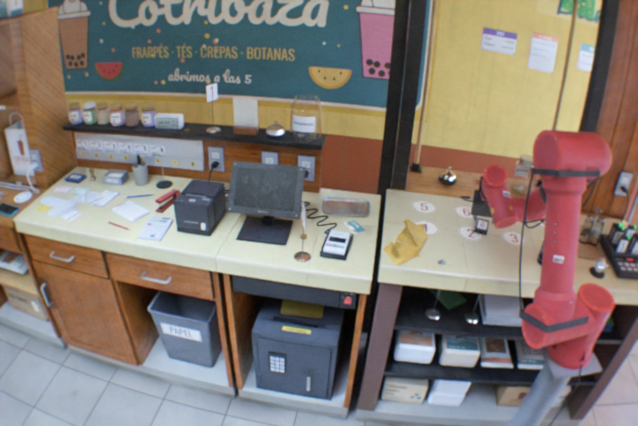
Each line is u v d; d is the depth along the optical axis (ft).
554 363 3.553
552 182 3.099
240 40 10.522
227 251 5.294
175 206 5.372
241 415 6.550
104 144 6.812
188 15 10.375
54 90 6.335
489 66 9.761
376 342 5.574
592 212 6.004
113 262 5.649
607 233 5.529
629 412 6.143
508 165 10.880
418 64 5.454
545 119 10.081
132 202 6.123
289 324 6.182
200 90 11.358
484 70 9.835
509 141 10.566
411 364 5.984
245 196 5.452
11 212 5.838
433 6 5.679
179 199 5.402
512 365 5.798
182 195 5.490
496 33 9.325
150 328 7.100
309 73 10.673
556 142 2.988
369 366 5.827
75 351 7.187
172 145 6.609
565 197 3.069
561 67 9.353
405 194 6.265
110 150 6.844
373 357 5.725
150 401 6.595
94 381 6.777
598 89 5.064
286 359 6.171
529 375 5.696
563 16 8.728
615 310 5.356
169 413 6.437
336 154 11.621
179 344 6.752
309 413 6.659
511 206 4.262
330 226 5.853
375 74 10.402
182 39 10.722
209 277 5.428
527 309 3.430
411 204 6.027
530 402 3.998
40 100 6.033
